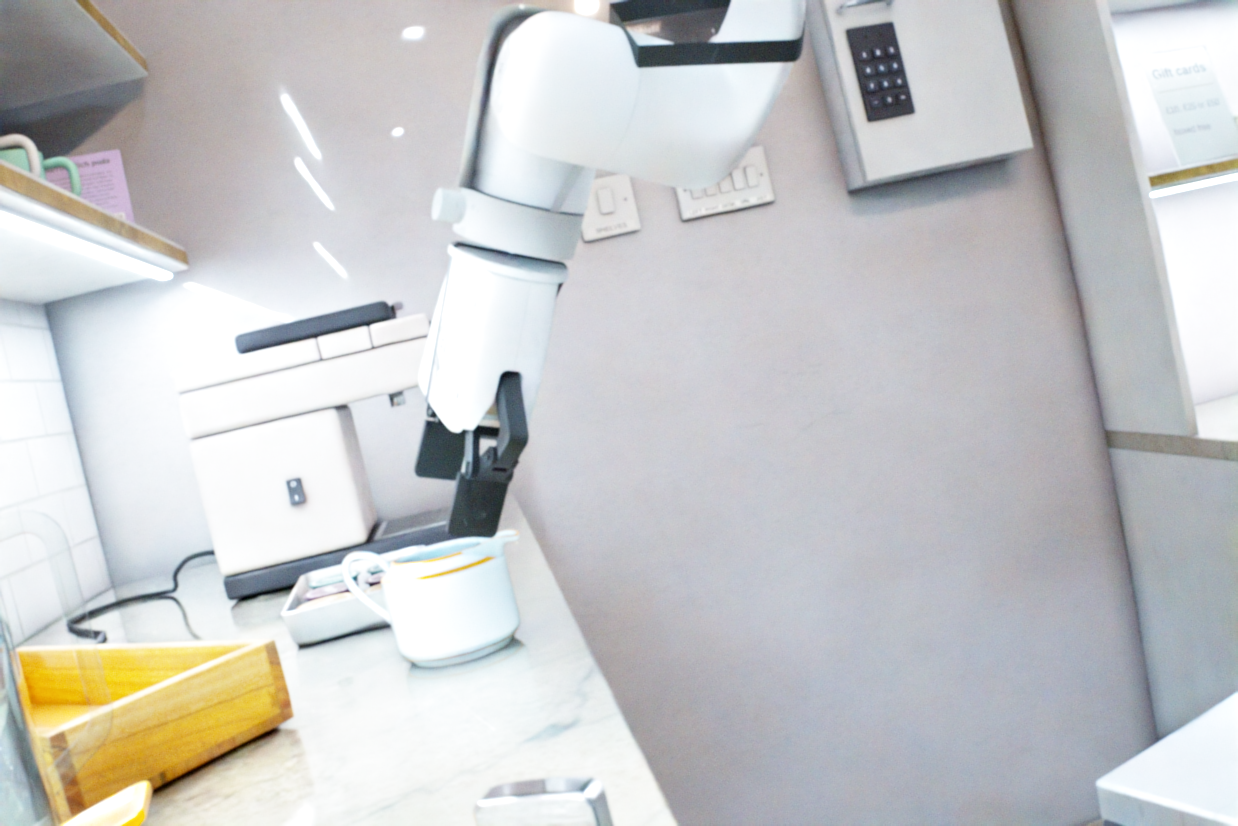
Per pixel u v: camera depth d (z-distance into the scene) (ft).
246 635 3.052
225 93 5.019
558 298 5.246
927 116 5.193
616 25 1.847
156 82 4.973
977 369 5.542
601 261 5.272
